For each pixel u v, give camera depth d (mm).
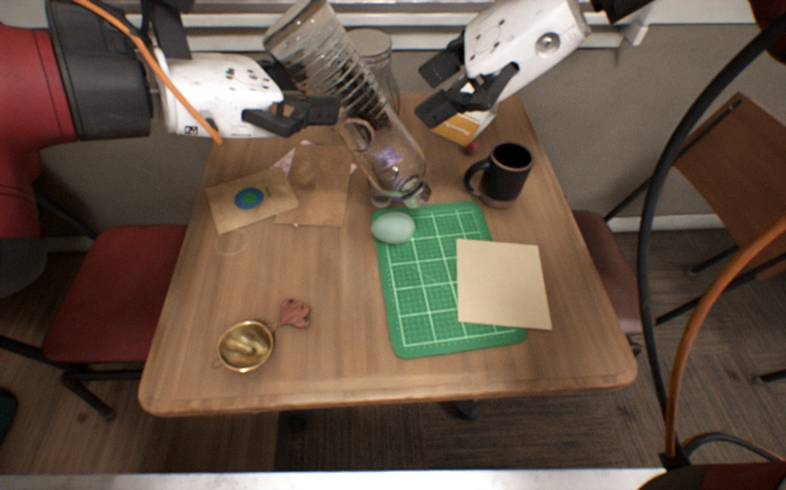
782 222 148
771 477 167
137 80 303
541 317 626
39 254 266
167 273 973
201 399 546
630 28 897
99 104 293
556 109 1140
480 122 874
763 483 167
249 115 355
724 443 1205
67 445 1163
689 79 1083
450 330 610
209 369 570
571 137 1233
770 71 1078
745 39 995
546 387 567
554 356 593
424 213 750
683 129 168
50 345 876
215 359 579
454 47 422
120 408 1226
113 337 883
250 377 565
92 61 286
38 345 1338
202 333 602
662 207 1572
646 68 1047
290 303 636
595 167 1354
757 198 801
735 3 912
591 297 654
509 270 676
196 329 606
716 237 1681
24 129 272
